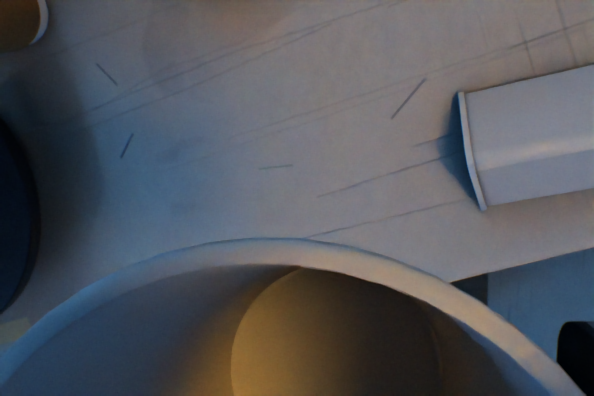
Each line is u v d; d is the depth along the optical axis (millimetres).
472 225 462
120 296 75
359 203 478
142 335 110
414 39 446
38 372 83
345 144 472
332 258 72
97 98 513
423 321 174
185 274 75
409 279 71
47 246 552
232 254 73
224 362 174
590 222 442
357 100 463
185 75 491
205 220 512
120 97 508
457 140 452
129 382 119
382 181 471
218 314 151
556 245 450
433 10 439
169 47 490
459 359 146
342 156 474
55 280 557
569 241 448
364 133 467
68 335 80
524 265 1324
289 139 482
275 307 178
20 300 570
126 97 507
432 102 451
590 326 91
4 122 538
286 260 73
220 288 124
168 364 136
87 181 530
